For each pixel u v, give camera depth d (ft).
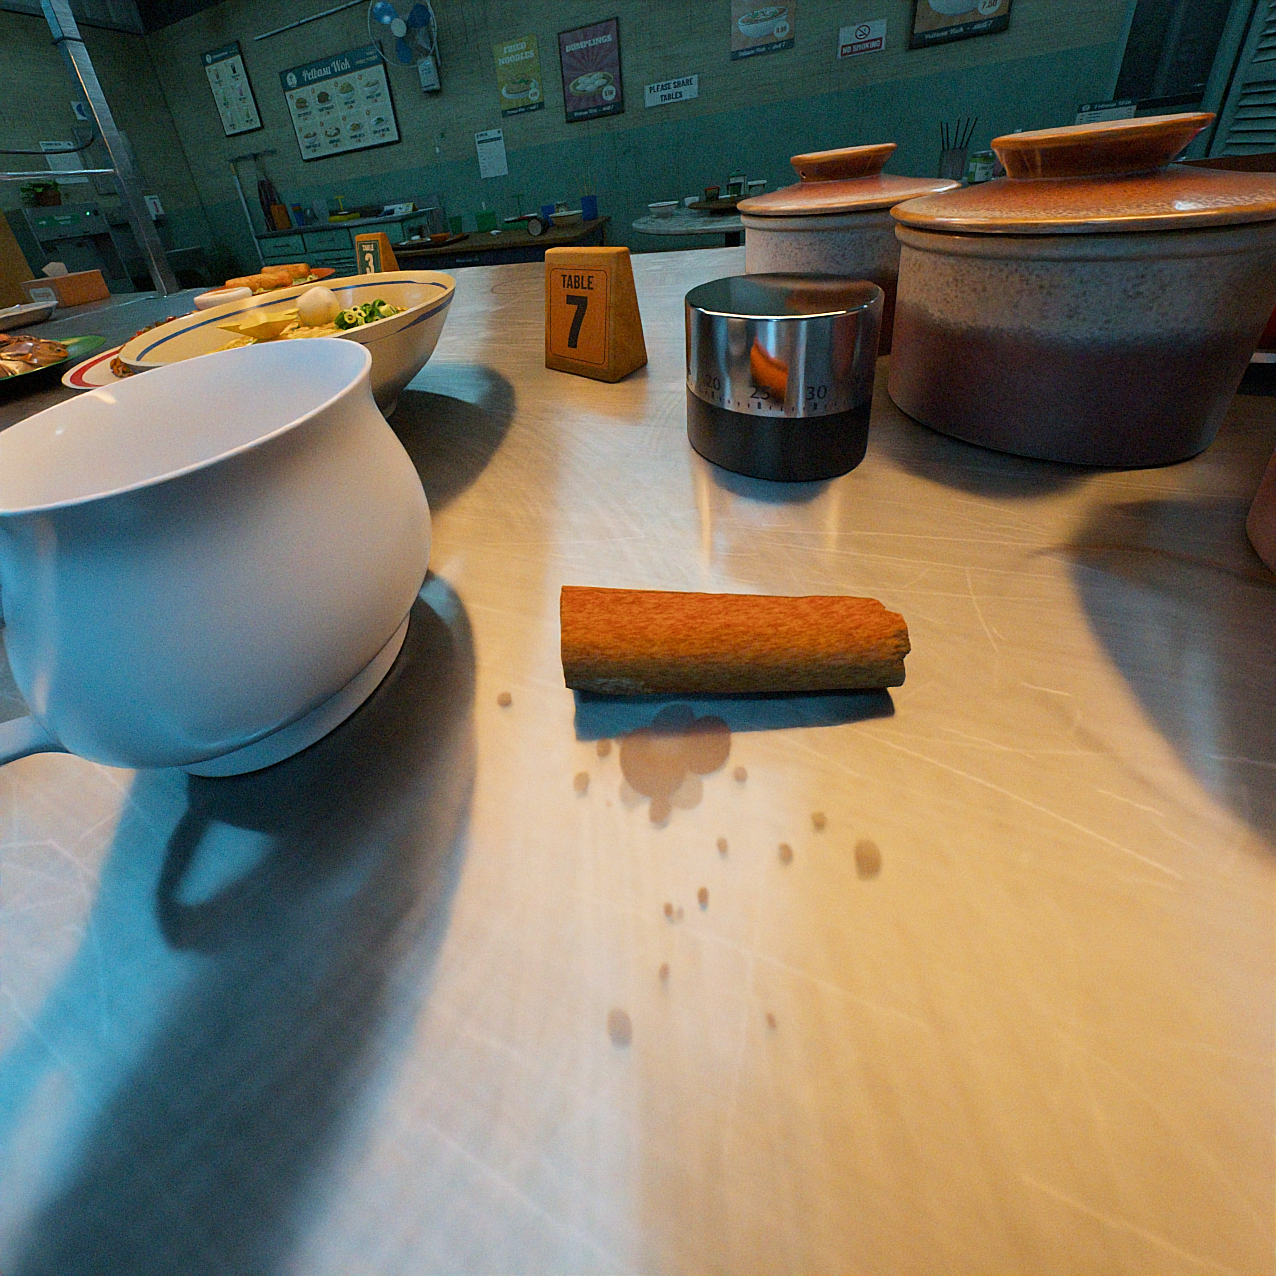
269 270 2.732
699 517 0.585
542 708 0.403
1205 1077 0.214
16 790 0.403
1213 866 0.271
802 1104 0.222
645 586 0.503
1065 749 0.328
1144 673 0.364
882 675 0.357
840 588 0.468
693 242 10.240
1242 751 0.314
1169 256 0.470
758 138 9.131
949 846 0.293
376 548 0.379
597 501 0.641
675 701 0.393
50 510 0.268
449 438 0.860
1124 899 0.264
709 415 0.658
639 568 0.526
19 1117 0.250
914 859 0.290
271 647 0.321
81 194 12.478
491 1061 0.245
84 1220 0.221
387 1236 0.208
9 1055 0.270
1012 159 0.593
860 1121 0.216
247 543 0.317
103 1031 0.273
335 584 0.348
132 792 0.389
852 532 0.530
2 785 0.409
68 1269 0.211
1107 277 0.498
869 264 0.847
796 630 0.369
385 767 0.379
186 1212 0.219
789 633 0.368
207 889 0.325
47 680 0.304
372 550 0.375
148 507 0.285
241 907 0.314
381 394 0.848
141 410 0.488
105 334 2.309
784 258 0.919
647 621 0.388
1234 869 0.269
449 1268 0.200
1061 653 0.385
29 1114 0.251
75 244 11.804
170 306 2.856
